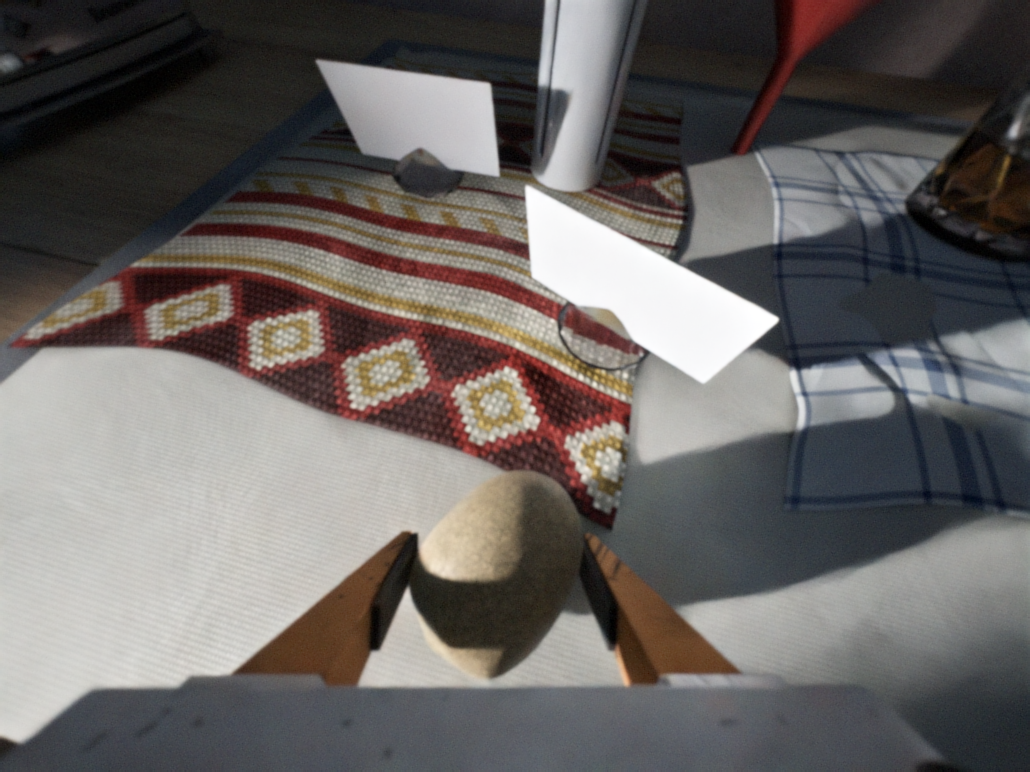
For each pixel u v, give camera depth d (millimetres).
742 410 150
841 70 377
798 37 200
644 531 124
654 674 56
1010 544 126
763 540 124
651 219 217
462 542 79
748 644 108
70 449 132
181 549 117
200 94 298
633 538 123
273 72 326
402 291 179
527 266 191
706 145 268
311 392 147
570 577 84
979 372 162
